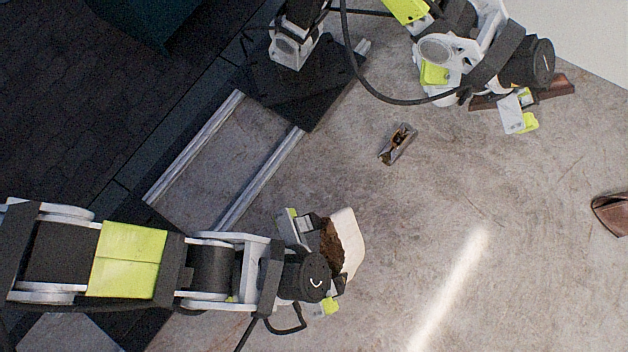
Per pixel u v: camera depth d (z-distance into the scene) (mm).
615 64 705
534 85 442
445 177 701
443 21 427
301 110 736
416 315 629
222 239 415
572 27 697
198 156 748
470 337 613
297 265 406
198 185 728
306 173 721
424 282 644
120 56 1709
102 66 1698
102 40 1745
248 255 409
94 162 1547
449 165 708
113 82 1667
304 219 567
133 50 1715
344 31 370
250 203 706
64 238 316
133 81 1662
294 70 694
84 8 1814
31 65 1726
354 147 732
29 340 656
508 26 437
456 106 746
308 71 711
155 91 1637
